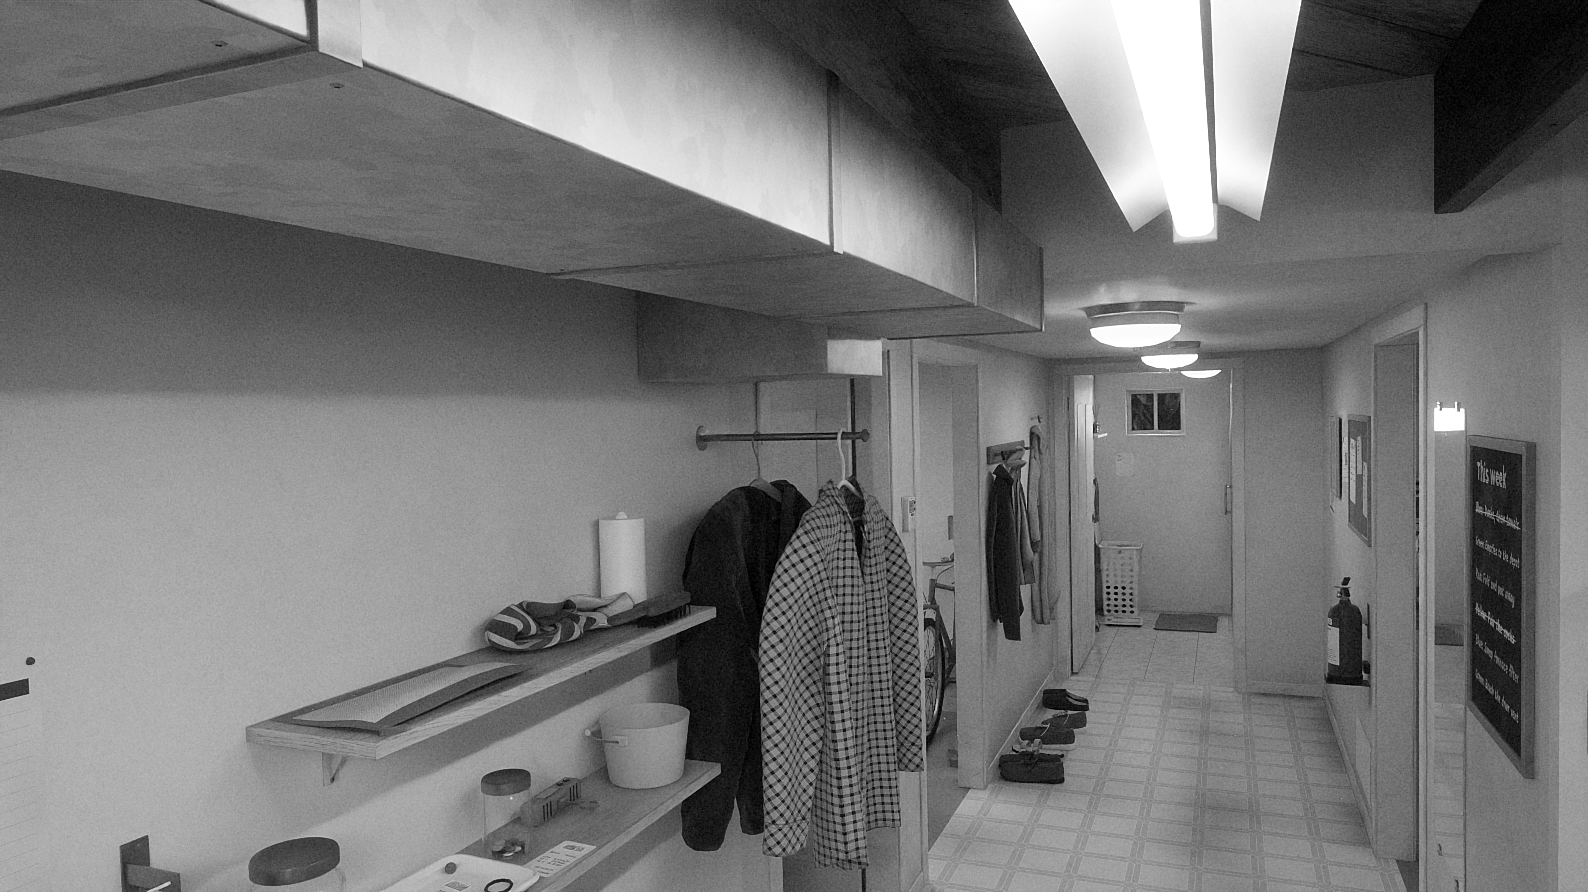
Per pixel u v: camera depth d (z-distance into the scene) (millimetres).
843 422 3538
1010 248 1796
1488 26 1454
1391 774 3998
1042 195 2100
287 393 1267
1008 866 4032
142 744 1094
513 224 796
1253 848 4138
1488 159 1460
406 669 1447
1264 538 6301
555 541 1770
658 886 2082
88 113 493
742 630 1976
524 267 1048
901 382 3670
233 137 549
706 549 1986
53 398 1014
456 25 501
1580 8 1080
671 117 695
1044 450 6064
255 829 1220
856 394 3560
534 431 1719
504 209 740
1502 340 2158
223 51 425
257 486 1226
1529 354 1968
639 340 2015
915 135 1537
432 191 679
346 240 1354
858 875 3600
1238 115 992
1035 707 6134
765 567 2125
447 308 1529
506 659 1513
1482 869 2364
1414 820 3981
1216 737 5521
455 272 1545
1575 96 1133
